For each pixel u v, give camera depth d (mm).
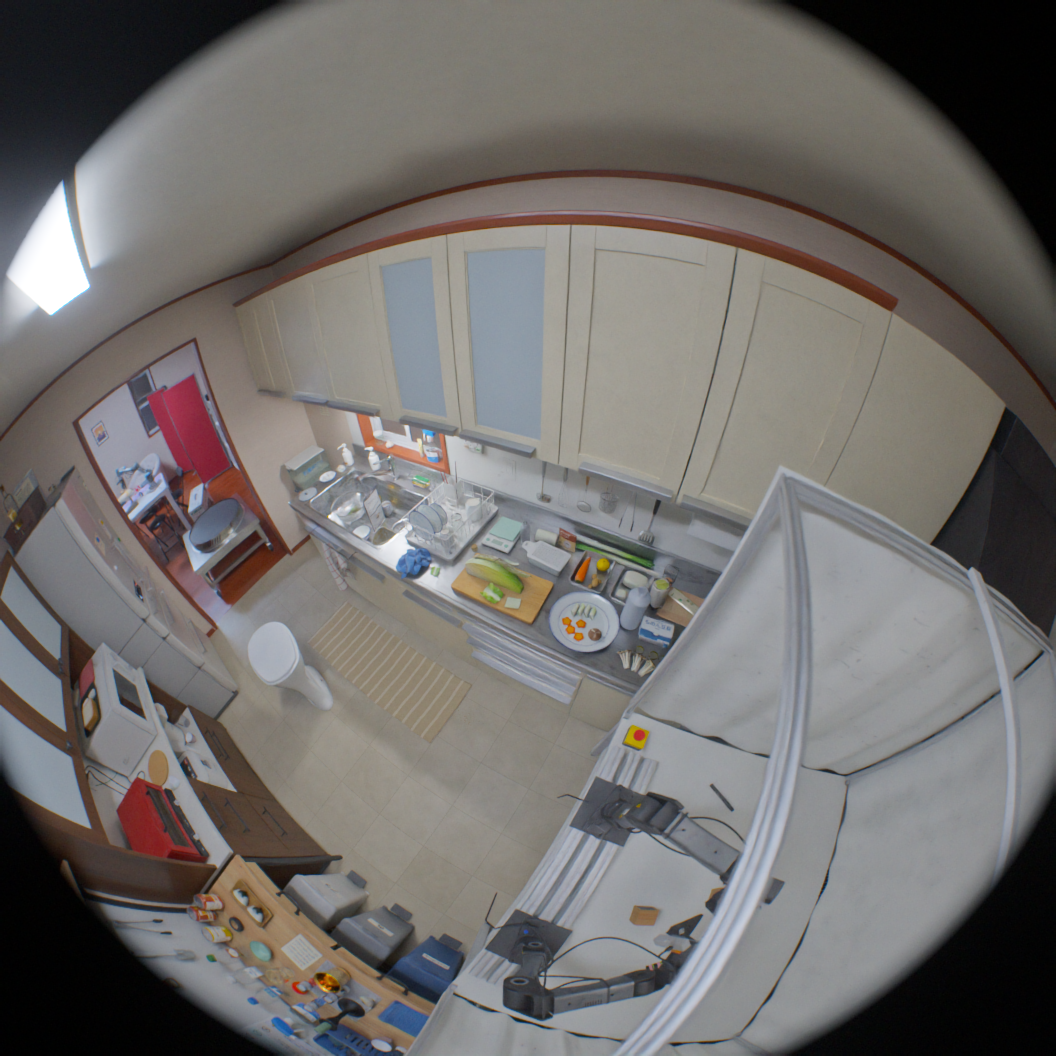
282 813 1078
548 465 1523
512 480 1693
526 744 1677
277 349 1412
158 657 1039
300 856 817
